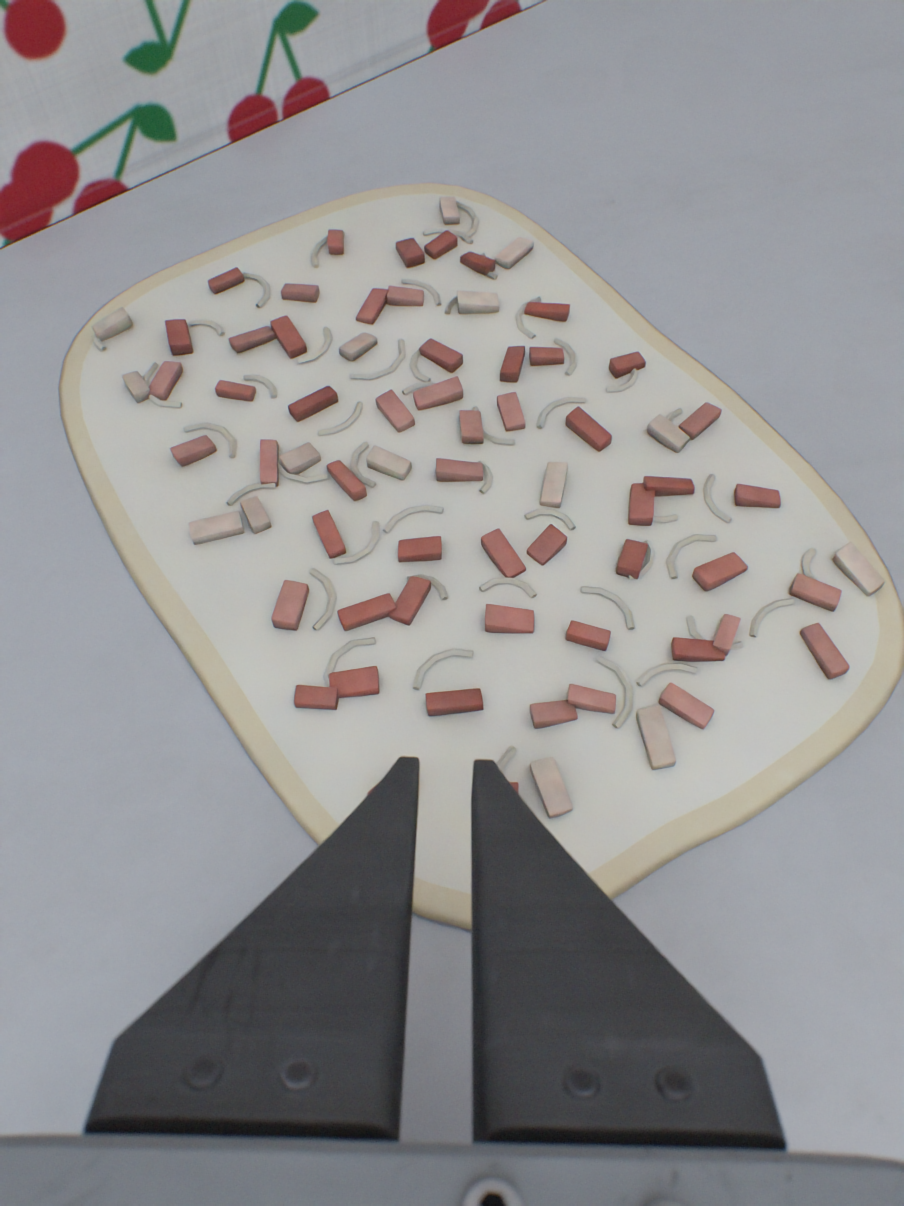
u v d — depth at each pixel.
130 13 0.389
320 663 0.307
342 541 0.327
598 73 0.477
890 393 0.368
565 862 0.169
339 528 0.333
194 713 0.305
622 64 0.481
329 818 0.283
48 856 0.282
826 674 0.302
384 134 0.455
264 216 0.426
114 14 0.385
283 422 0.358
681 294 0.397
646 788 0.285
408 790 0.186
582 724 0.295
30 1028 0.259
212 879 0.278
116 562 0.334
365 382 0.368
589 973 0.146
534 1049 0.133
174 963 0.267
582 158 0.443
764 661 0.305
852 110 0.459
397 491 0.341
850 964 0.264
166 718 0.304
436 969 0.265
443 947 0.268
